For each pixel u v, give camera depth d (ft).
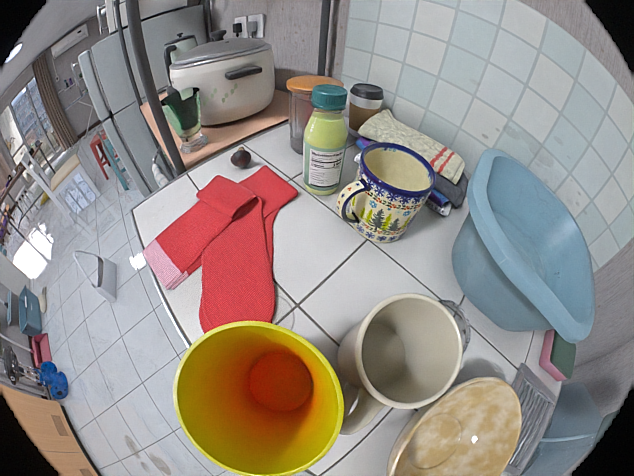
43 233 3.473
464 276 0.719
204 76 1.014
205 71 0.989
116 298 2.984
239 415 0.363
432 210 1.025
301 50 1.458
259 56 1.109
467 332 0.632
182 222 0.877
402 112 1.264
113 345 2.450
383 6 0.798
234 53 1.012
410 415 0.502
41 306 2.086
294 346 0.385
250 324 0.305
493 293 0.583
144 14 1.112
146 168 2.689
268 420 0.415
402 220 0.755
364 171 0.698
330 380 0.278
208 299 0.693
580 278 0.430
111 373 2.125
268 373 0.580
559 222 0.640
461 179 1.026
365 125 1.132
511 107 0.703
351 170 1.157
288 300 0.737
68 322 2.346
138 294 3.123
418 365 0.506
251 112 1.400
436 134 1.180
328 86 0.692
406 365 0.575
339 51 1.254
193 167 1.130
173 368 2.507
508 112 0.734
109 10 0.664
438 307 0.431
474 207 0.534
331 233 0.910
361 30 1.023
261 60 1.139
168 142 0.938
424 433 0.437
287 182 1.015
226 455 0.193
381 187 0.664
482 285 0.621
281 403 0.526
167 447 1.631
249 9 1.401
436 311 0.444
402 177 0.893
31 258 2.816
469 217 0.713
